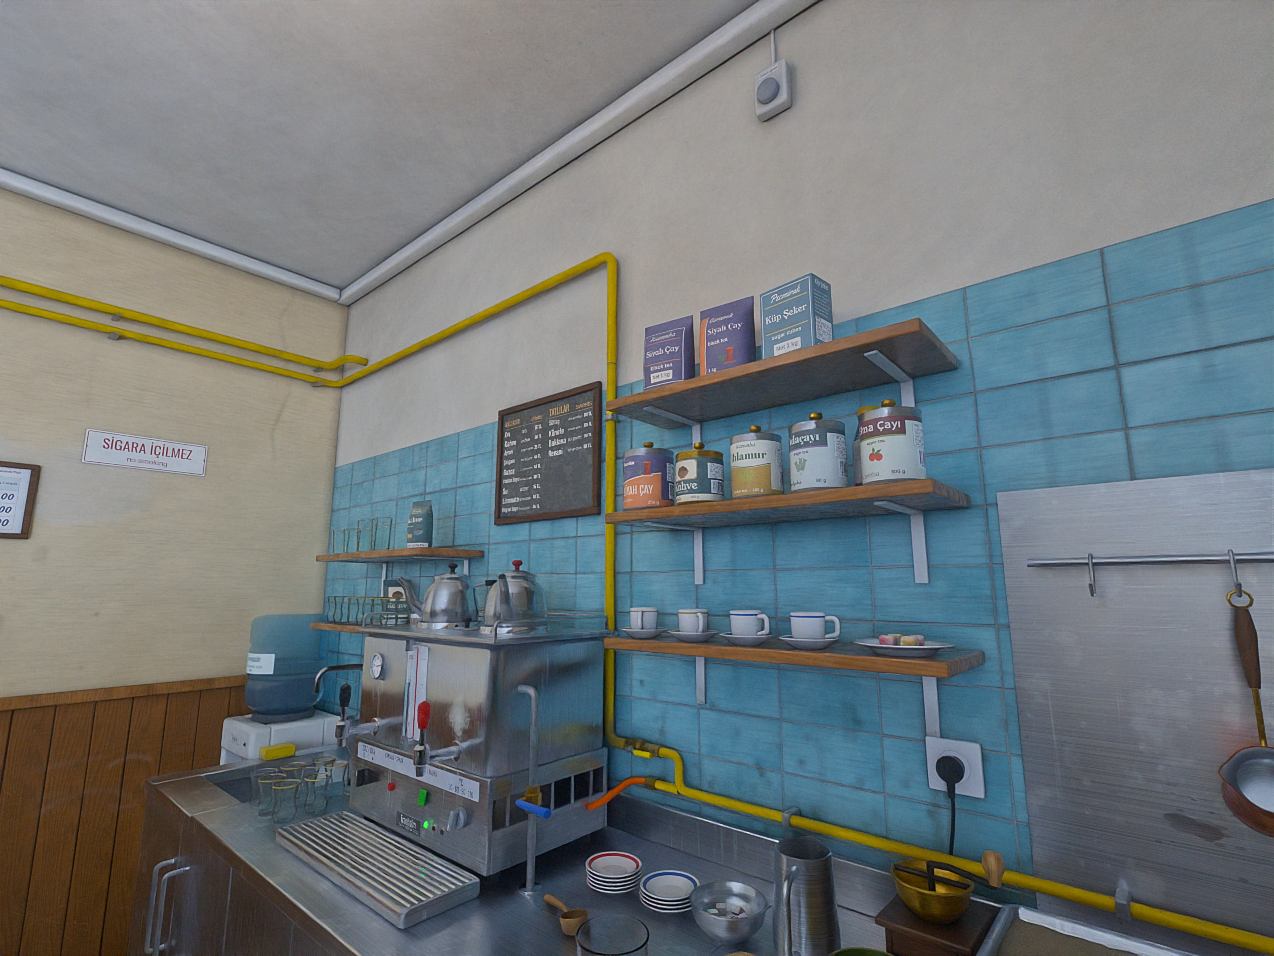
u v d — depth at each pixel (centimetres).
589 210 183.3
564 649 135.0
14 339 202.8
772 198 141.0
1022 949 73.0
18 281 200.2
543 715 128.6
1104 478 94.3
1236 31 90.9
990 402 106.0
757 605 130.2
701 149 157.2
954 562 106.5
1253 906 78.4
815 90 137.1
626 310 167.6
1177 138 93.9
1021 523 100.4
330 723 231.2
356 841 136.3
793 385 118.7
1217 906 80.5
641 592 151.5
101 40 154.5
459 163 199.2
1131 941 72.4
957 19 118.3
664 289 159.4
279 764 203.6
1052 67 106.4
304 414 270.0
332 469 276.6
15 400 201.5
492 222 217.4
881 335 97.0
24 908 190.7
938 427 111.0
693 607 140.8
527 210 204.3
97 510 214.0
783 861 93.4
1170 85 95.3
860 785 112.0
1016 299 105.4
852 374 112.6
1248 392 85.1
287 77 165.7
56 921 195.6
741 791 127.2
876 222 123.8
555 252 191.5
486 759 119.0
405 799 134.7
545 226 196.6
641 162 171.2
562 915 102.6
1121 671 89.8
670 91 164.0
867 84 129.0
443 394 224.3
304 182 208.5
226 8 146.0
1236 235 88.0
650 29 151.4
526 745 124.5
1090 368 97.3
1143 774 86.8
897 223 121.0
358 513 256.3
